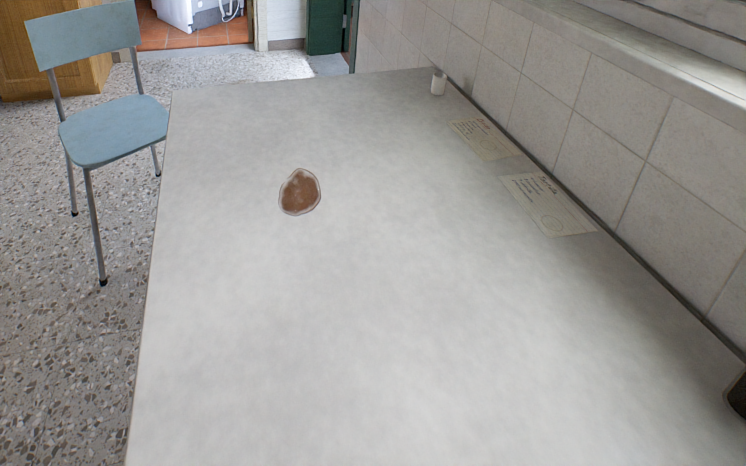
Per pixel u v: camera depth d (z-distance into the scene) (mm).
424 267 660
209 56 3103
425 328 576
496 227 733
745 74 610
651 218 671
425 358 542
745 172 546
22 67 2384
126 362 1254
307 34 3097
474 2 1090
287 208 763
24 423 1118
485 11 1048
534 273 654
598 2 843
